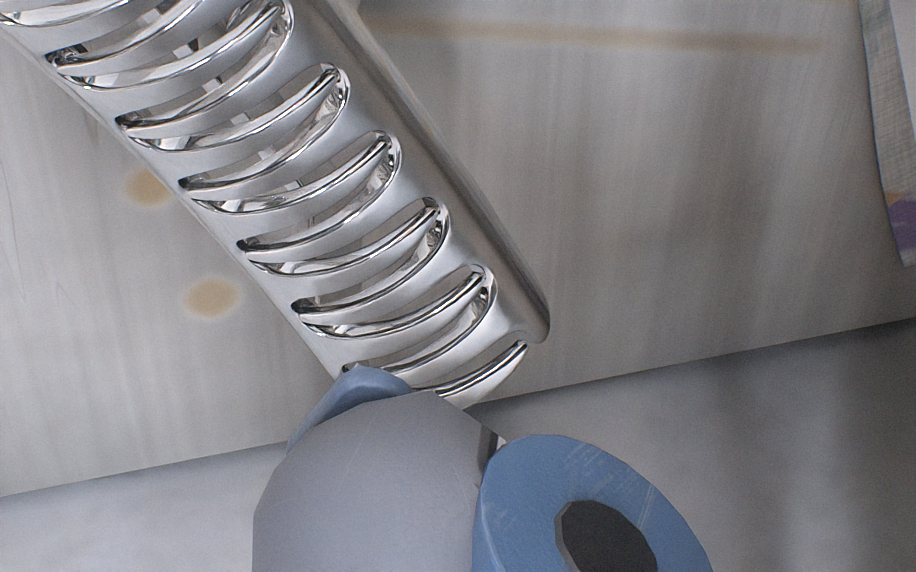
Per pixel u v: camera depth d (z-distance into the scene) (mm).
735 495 306
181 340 280
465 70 246
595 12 243
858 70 265
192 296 271
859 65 264
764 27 253
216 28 210
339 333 207
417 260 200
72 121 238
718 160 274
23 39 161
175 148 179
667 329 306
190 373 287
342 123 182
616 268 290
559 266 286
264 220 189
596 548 130
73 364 278
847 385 319
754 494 306
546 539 129
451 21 239
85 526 305
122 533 304
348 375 138
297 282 198
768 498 306
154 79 167
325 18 174
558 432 314
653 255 289
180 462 312
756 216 287
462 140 258
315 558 127
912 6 129
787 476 308
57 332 271
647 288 296
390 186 191
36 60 166
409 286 200
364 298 201
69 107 236
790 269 300
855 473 308
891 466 309
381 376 138
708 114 265
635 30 248
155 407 292
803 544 300
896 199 289
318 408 140
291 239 193
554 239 280
